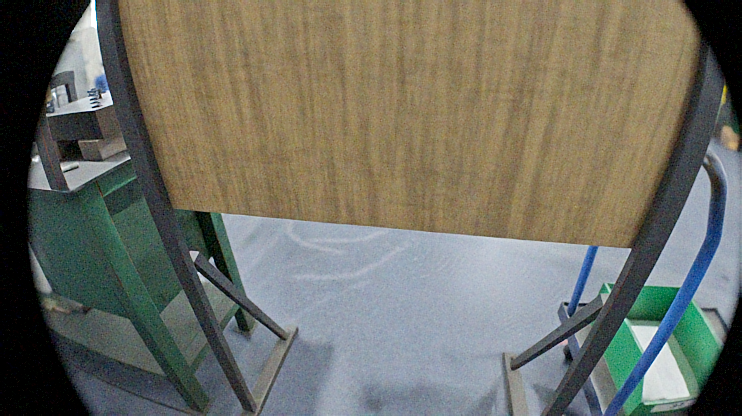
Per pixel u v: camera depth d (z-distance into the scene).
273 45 0.393
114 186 0.598
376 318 1.283
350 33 0.374
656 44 0.323
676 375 0.786
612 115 0.373
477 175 0.443
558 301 1.359
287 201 0.513
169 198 0.550
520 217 0.465
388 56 0.382
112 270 0.606
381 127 0.428
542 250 1.683
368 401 0.985
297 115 0.437
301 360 1.110
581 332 0.962
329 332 1.221
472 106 0.397
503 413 0.943
